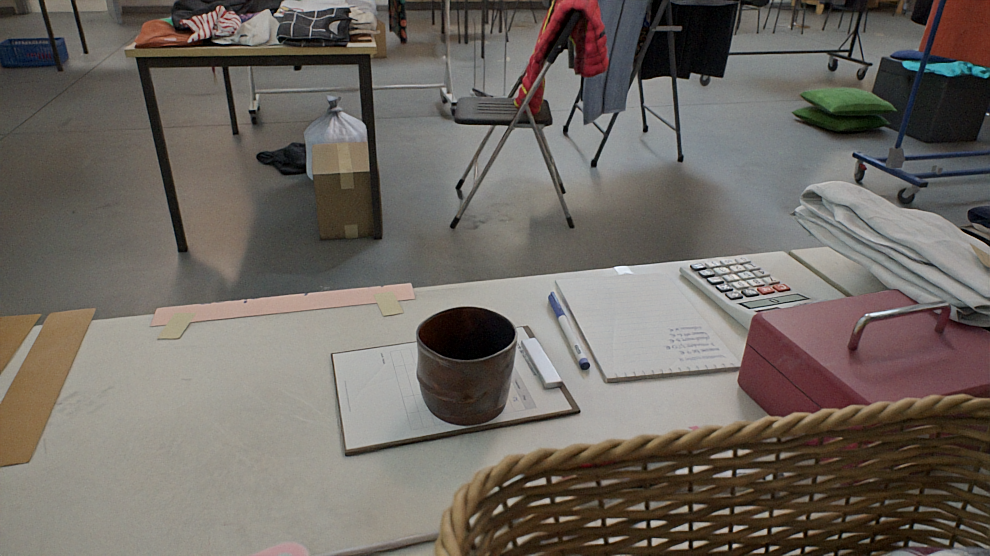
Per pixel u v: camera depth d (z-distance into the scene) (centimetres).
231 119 382.4
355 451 58.8
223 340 73.8
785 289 83.5
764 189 328.7
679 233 280.9
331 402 65.0
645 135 404.4
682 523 44.3
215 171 333.0
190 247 259.0
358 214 265.3
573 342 73.5
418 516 53.1
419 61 584.7
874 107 407.6
